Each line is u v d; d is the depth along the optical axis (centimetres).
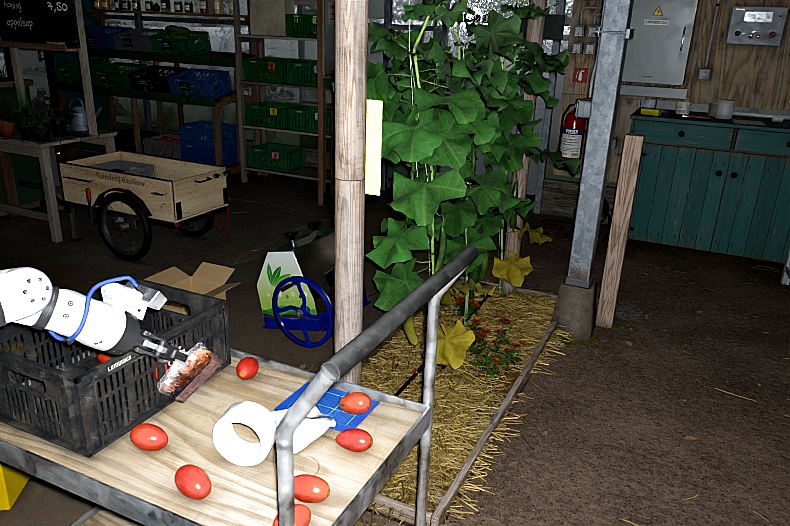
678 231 419.0
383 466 119.3
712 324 334.4
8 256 389.9
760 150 385.6
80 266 378.5
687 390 272.7
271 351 291.5
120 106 886.7
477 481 214.2
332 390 145.5
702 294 371.6
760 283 391.1
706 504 207.6
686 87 437.3
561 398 263.5
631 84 451.1
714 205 405.2
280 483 89.3
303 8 564.6
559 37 305.6
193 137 561.7
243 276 373.4
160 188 366.9
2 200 458.5
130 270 375.9
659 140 407.4
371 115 172.1
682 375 284.3
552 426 244.9
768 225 395.8
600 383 275.5
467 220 245.8
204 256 401.5
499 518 198.6
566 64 267.4
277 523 102.7
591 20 449.5
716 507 206.5
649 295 367.0
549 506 204.4
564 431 242.1
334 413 137.1
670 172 410.3
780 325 336.2
